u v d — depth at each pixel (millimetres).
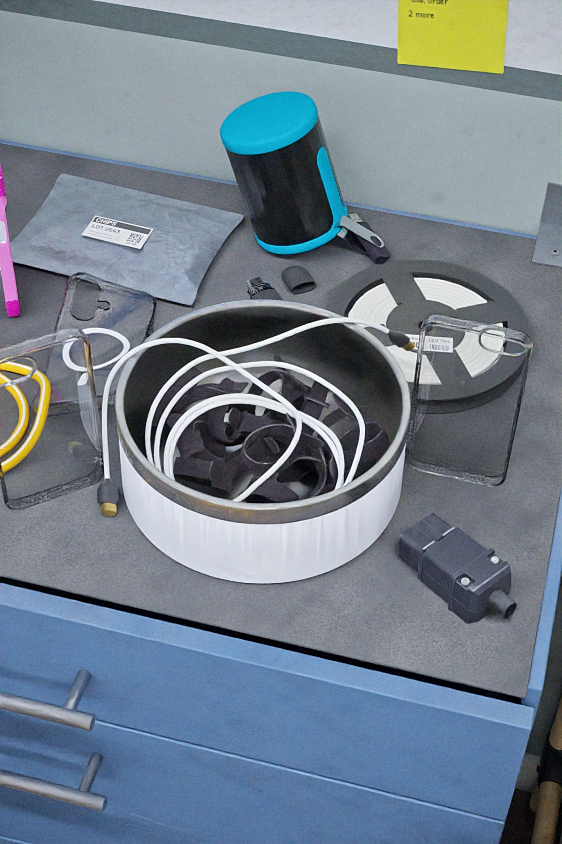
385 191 1270
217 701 985
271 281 1184
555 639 1672
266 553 931
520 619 944
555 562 982
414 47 1157
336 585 960
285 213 1160
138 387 1009
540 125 1179
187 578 962
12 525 991
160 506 937
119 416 952
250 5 1171
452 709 917
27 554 973
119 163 1302
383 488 949
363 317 1136
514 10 1112
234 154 1139
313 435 1045
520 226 1258
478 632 935
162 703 1007
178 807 1116
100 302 1160
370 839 1070
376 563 974
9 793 1178
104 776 1111
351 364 1042
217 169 1303
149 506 950
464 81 1168
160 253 1182
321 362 1057
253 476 1015
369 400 1033
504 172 1222
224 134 1144
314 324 1022
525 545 989
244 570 945
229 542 926
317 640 928
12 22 1246
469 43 1141
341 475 963
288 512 902
